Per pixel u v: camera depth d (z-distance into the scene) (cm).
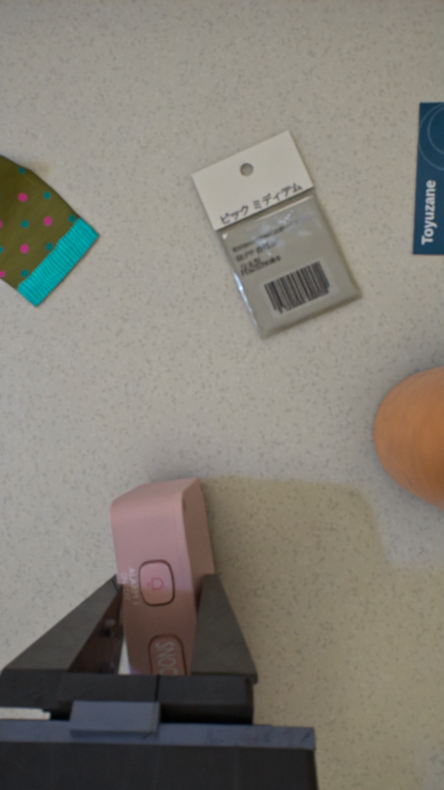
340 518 28.3
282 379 29.0
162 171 30.5
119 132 30.9
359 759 27.5
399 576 27.7
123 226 30.6
